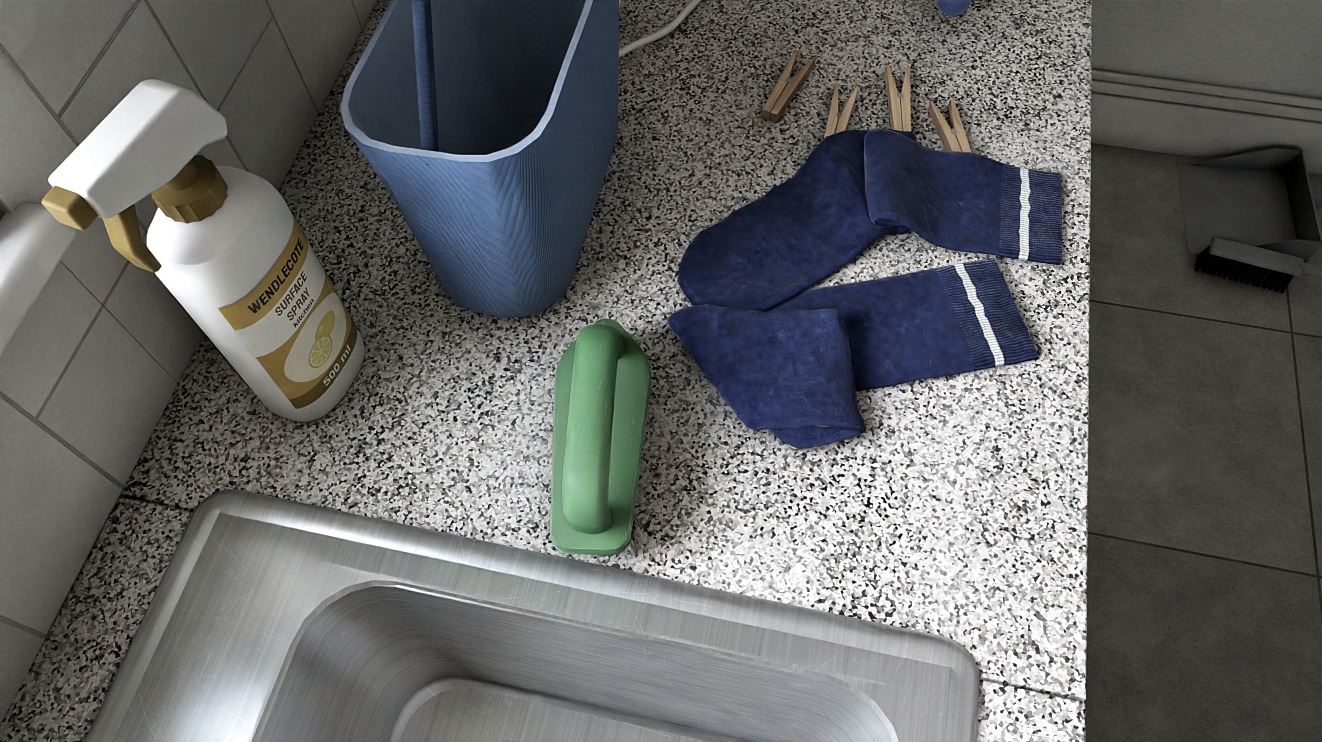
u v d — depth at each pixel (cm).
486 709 75.8
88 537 61.4
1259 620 147.1
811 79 80.1
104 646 59.0
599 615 58.7
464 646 68.9
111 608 60.1
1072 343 67.1
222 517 62.6
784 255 70.8
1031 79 79.3
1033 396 65.2
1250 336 171.1
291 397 62.2
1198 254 179.9
